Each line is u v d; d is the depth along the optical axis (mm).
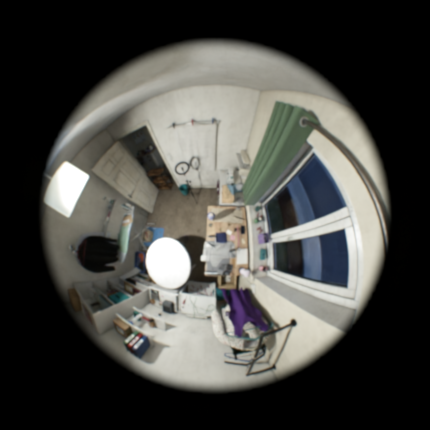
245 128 977
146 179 1952
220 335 351
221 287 1489
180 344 330
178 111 704
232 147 1365
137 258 1730
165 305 891
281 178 780
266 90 296
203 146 1319
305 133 220
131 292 903
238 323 404
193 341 412
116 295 508
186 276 1180
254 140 972
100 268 552
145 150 2327
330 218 281
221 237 1368
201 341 427
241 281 1487
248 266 1270
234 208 1557
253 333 316
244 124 914
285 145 349
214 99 581
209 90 455
